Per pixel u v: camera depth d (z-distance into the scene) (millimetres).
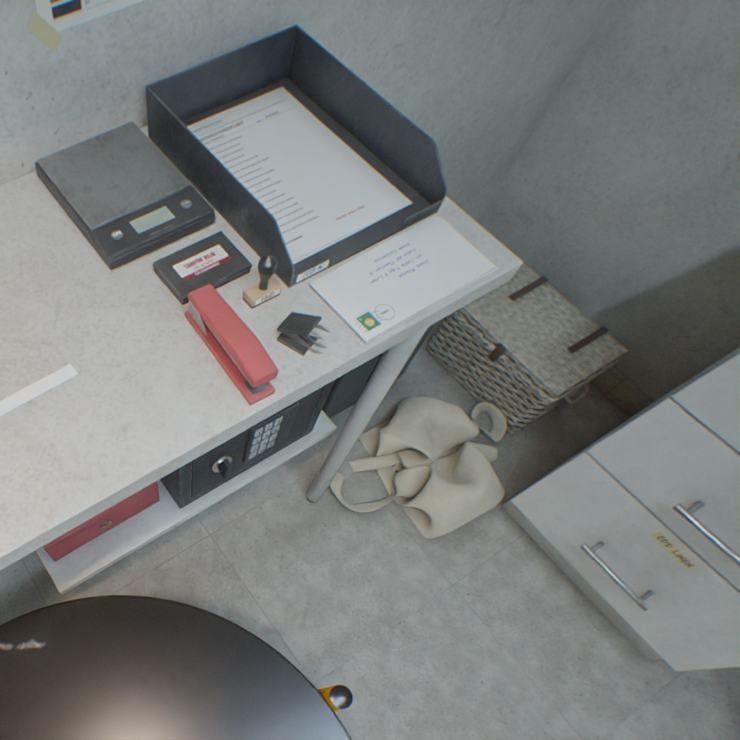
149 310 636
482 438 1490
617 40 1168
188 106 747
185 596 1319
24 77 634
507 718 1216
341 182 714
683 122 1143
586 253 1407
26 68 628
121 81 699
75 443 568
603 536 1114
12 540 527
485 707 1224
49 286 650
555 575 1343
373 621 1298
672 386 1396
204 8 686
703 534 901
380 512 1405
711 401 831
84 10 614
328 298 638
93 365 606
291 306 639
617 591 1155
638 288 1350
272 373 552
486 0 942
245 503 1413
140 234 650
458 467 1364
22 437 570
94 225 650
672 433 900
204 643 635
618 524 1070
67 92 673
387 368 874
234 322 571
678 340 1335
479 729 1207
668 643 1117
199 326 615
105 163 692
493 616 1303
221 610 1306
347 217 690
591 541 1145
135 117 748
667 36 1106
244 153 735
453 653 1270
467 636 1285
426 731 1205
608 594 1179
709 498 905
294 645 1276
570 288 1484
